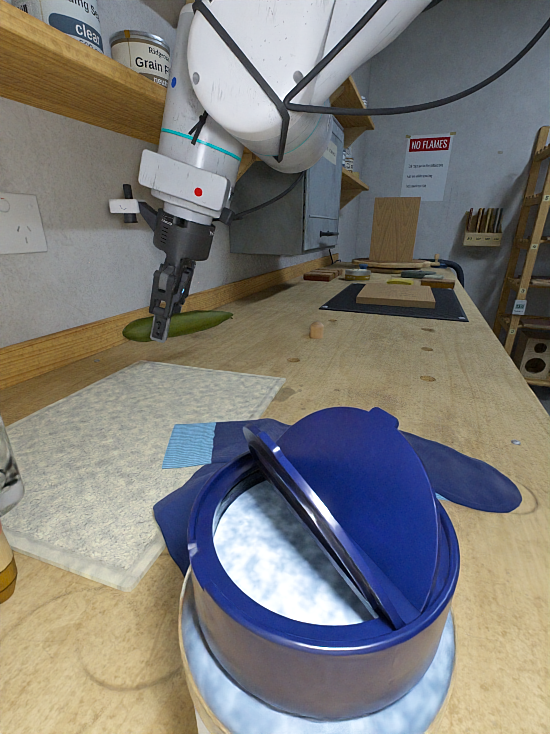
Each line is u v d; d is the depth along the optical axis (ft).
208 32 0.824
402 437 0.280
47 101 1.418
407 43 7.594
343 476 0.306
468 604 0.646
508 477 0.979
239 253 3.396
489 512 0.858
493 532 0.801
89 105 1.466
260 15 0.793
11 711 0.498
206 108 0.898
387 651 0.205
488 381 1.598
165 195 1.355
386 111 0.907
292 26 0.788
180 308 1.788
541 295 8.288
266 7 0.786
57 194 1.647
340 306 3.036
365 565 0.205
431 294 3.269
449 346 2.071
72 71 1.144
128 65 1.533
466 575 0.701
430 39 7.435
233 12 0.801
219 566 0.258
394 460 0.277
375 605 0.222
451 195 8.255
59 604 0.642
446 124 7.833
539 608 0.639
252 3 0.789
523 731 0.481
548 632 0.601
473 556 0.742
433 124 7.917
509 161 7.660
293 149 1.136
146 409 1.304
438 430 1.207
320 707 0.220
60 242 1.694
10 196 1.435
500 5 6.883
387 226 5.404
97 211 1.862
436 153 8.078
